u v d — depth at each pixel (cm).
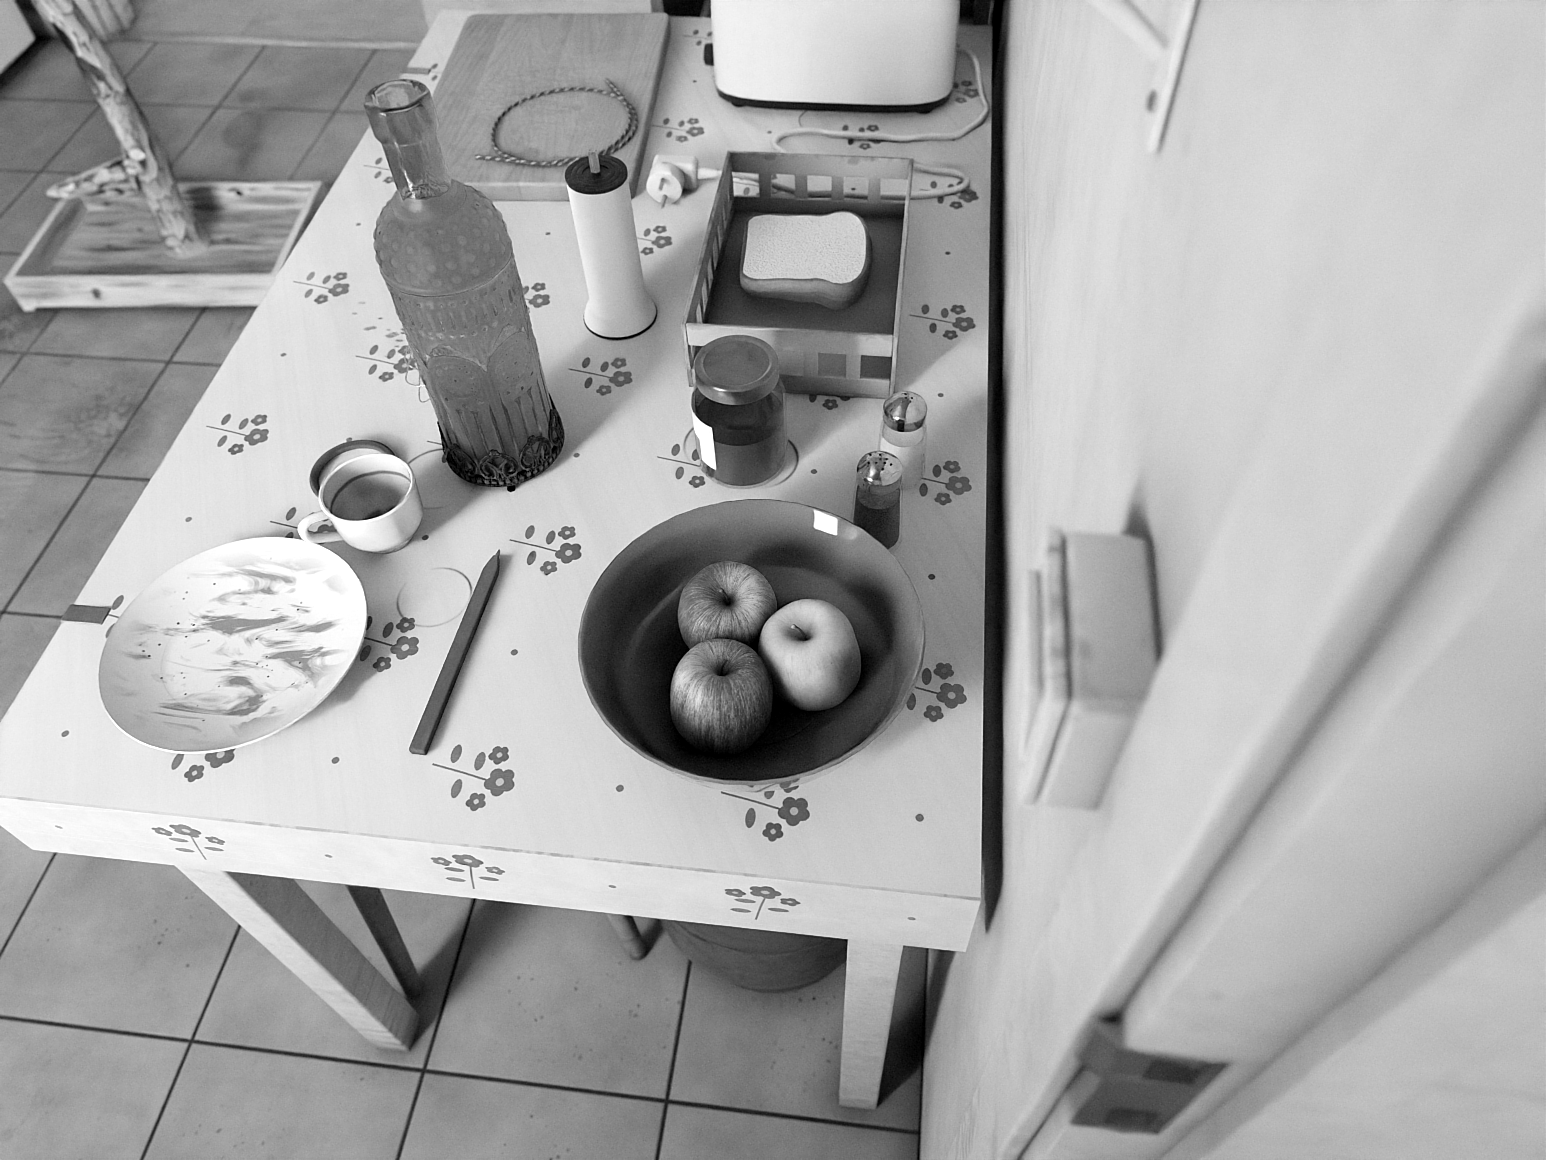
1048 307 71.6
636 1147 130.9
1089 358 54.1
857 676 76.1
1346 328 19.8
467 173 116.8
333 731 79.0
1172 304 37.8
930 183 116.9
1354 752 20.7
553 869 74.6
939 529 88.4
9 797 76.6
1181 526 34.4
